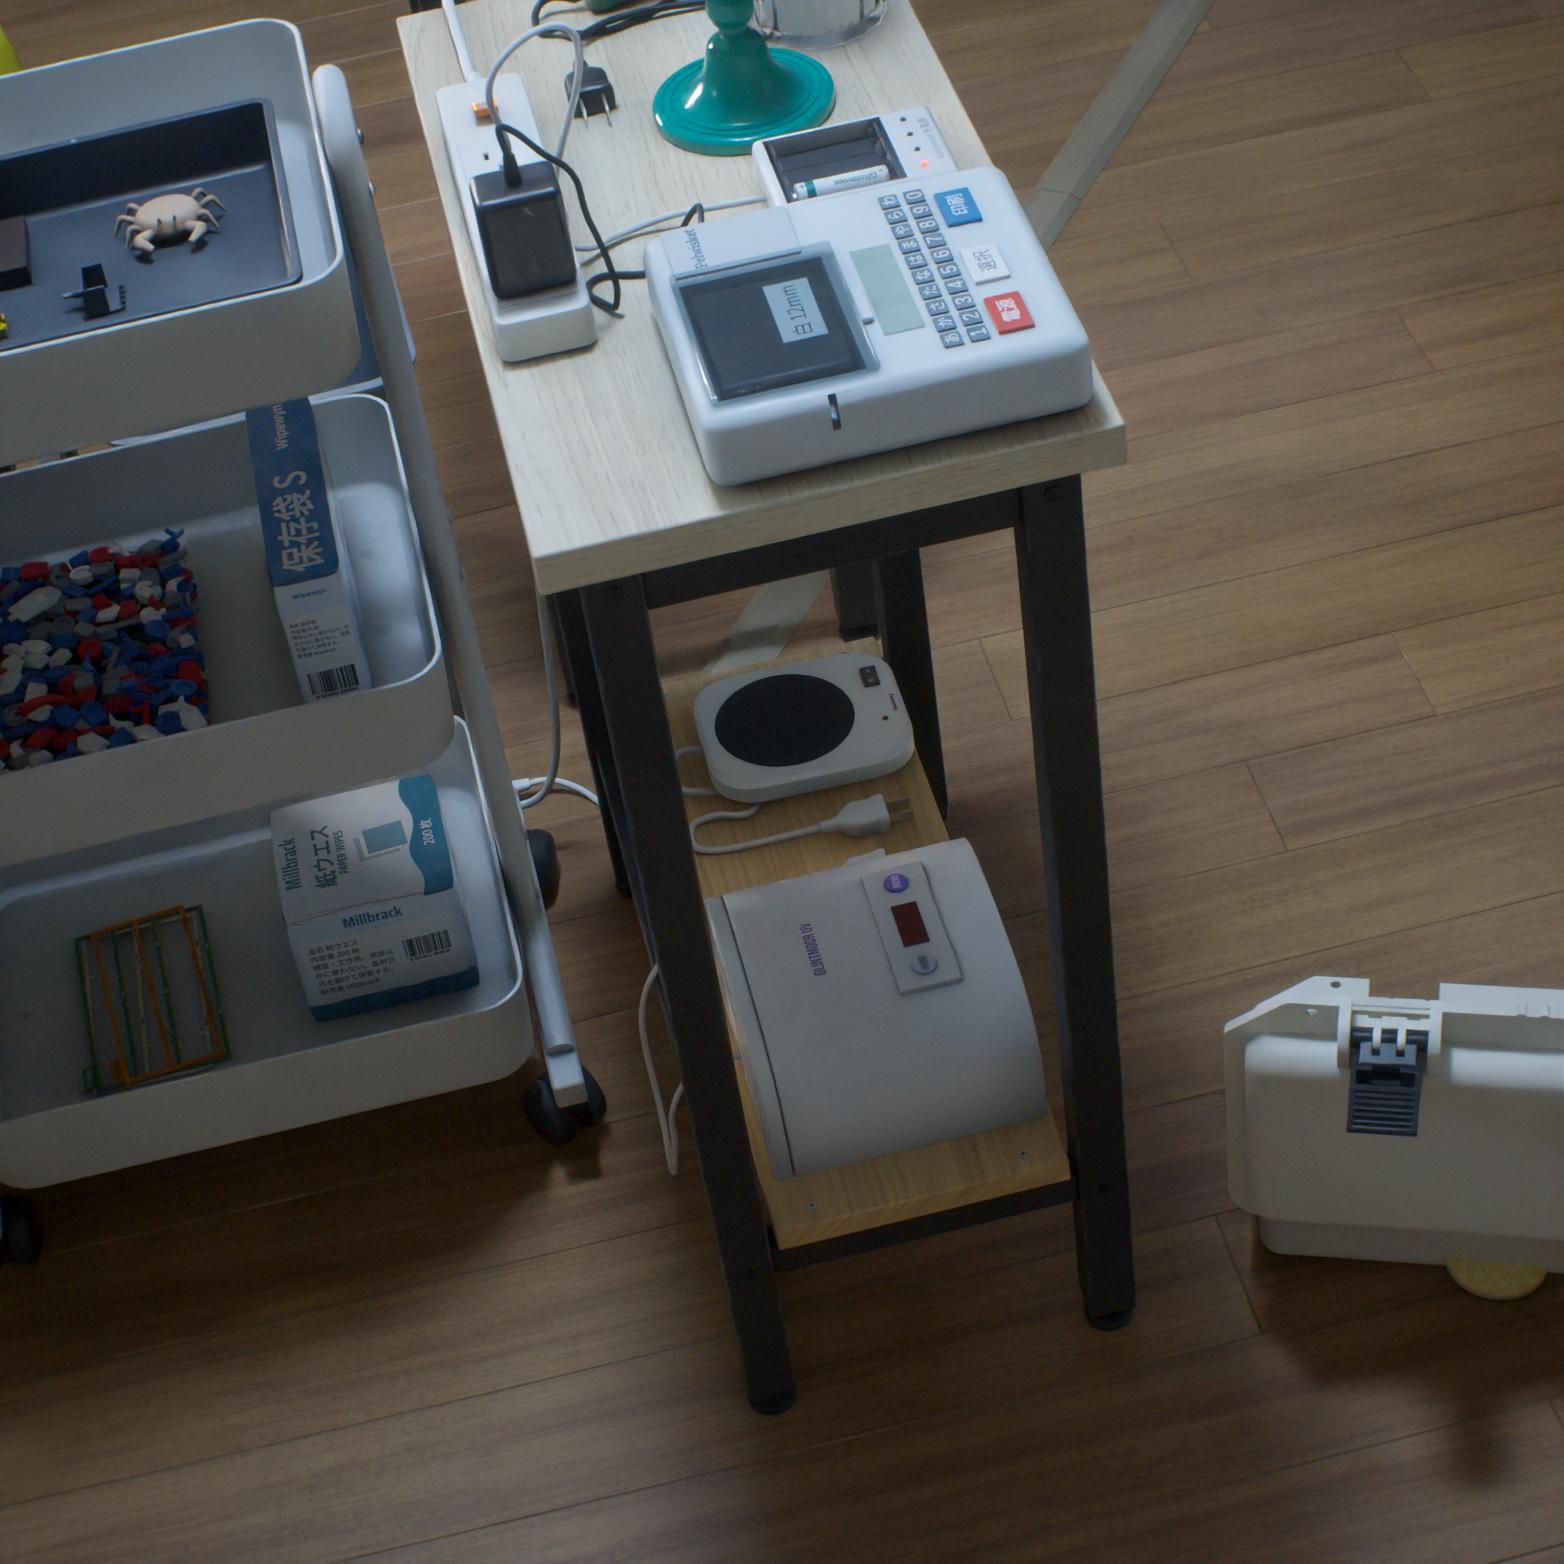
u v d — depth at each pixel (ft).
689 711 7.393
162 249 6.090
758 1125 6.458
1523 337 8.978
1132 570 8.445
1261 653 8.149
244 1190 7.249
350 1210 7.169
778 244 5.250
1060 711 5.493
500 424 5.248
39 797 6.156
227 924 7.399
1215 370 9.034
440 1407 6.743
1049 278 5.103
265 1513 6.596
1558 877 7.459
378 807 7.156
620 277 5.507
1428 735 7.858
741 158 5.745
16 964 7.387
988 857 7.737
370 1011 7.142
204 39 6.247
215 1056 7.060
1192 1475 6.394
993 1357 6.666
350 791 7.209
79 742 6.339
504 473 9.082
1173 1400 6.532
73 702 6.437
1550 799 7.647
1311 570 8.359
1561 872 7.469
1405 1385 6.486
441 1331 6.890
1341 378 8.939
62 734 6.379
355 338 5.709
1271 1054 6.107
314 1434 6.732
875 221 5.274
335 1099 6.874
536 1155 7.223
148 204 6.105
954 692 8.182
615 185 5.730
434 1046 6.822
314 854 7.070
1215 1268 6.763
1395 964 7.325
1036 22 10.530
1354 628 8.175
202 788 6.231
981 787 7.916
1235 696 8.044
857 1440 6.556
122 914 7.466
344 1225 7.140
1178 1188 6.931
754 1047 6.261
